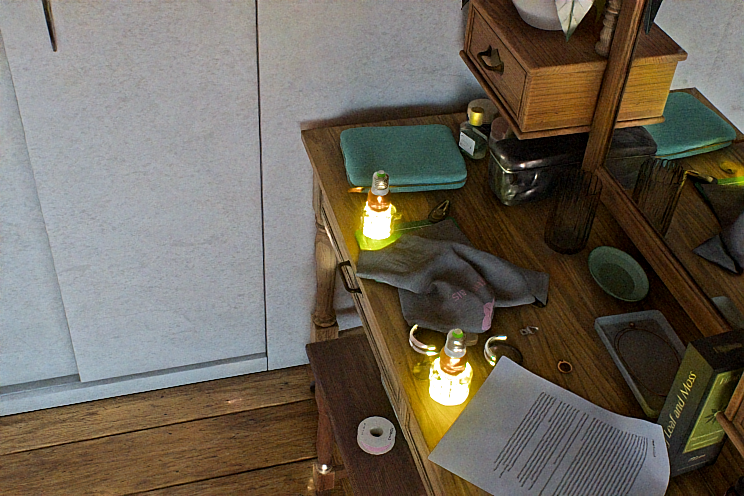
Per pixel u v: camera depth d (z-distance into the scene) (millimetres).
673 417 1152
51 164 1744
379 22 1726
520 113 1517
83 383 2144
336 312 2201
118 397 2179
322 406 1777
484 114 1759
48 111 1672
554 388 1302
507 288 1443
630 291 1463
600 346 1373
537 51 1474
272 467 2051
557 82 1471
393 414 1608
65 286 1941
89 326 2031
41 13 1552
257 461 2061
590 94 1506
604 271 1498
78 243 1879
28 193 1806
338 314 2207
